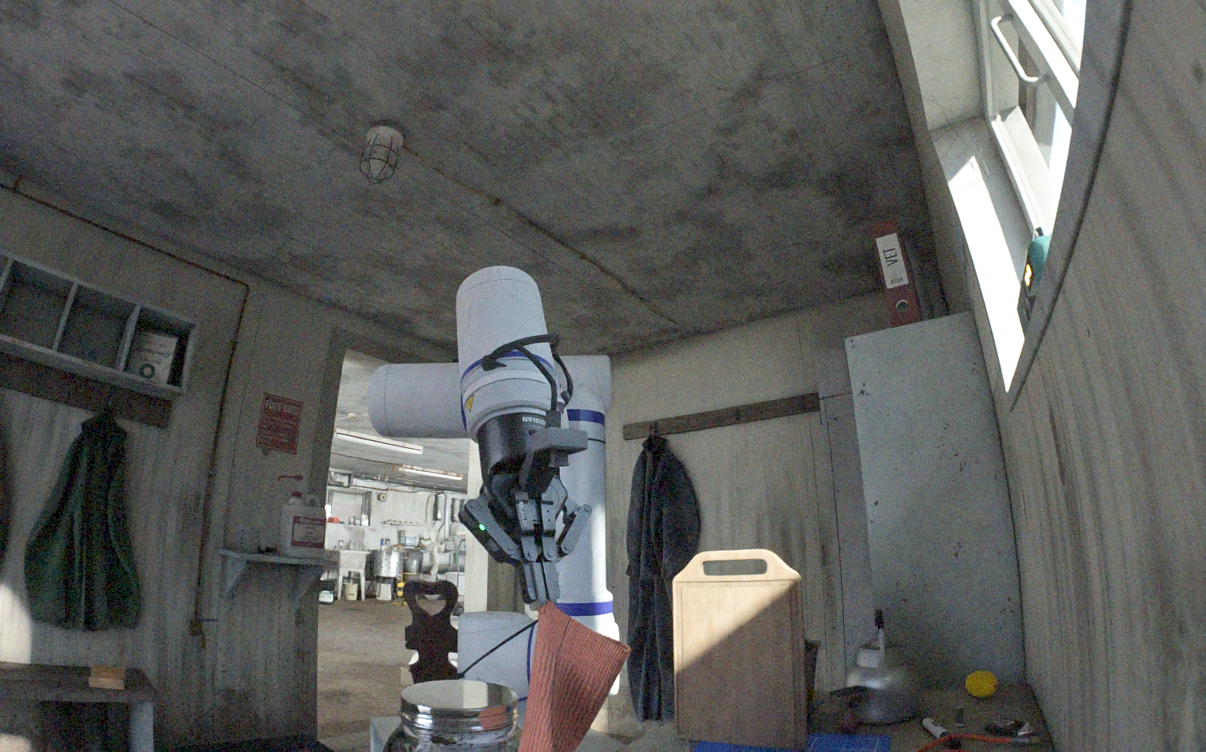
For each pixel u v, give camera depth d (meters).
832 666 2.157
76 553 1.342
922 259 2.273
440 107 1.437
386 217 1.941
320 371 2.519
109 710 1.310
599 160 1.694
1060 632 0.518
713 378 2.965
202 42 1.093
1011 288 0.860
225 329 2.131
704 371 3.009
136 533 1.618
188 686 1.598
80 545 1.358
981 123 0.965
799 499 2.504
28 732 1.035
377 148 1.470
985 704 0.742
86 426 1.489
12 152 1.273
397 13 1.123
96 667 1.197
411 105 1.419
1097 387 0.318
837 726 0.780
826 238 2.131
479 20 1.168
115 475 1.548
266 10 1.049
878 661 0.809
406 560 9.042
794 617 0.770
